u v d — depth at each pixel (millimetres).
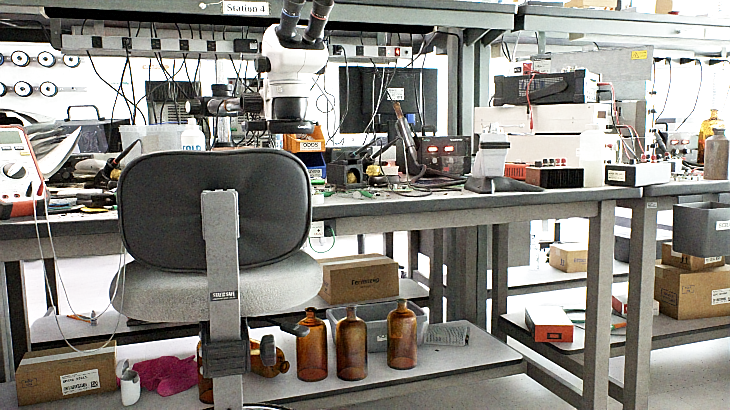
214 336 1098
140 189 1039
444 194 1397
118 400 1655
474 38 2235
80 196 1218
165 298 1106
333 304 2530
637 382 1662
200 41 1919
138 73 4723
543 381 1857
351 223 1328
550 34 2557
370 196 1320
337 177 1570
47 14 1593
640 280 1625
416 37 2504
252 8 1722
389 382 1759
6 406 1628
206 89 4913
